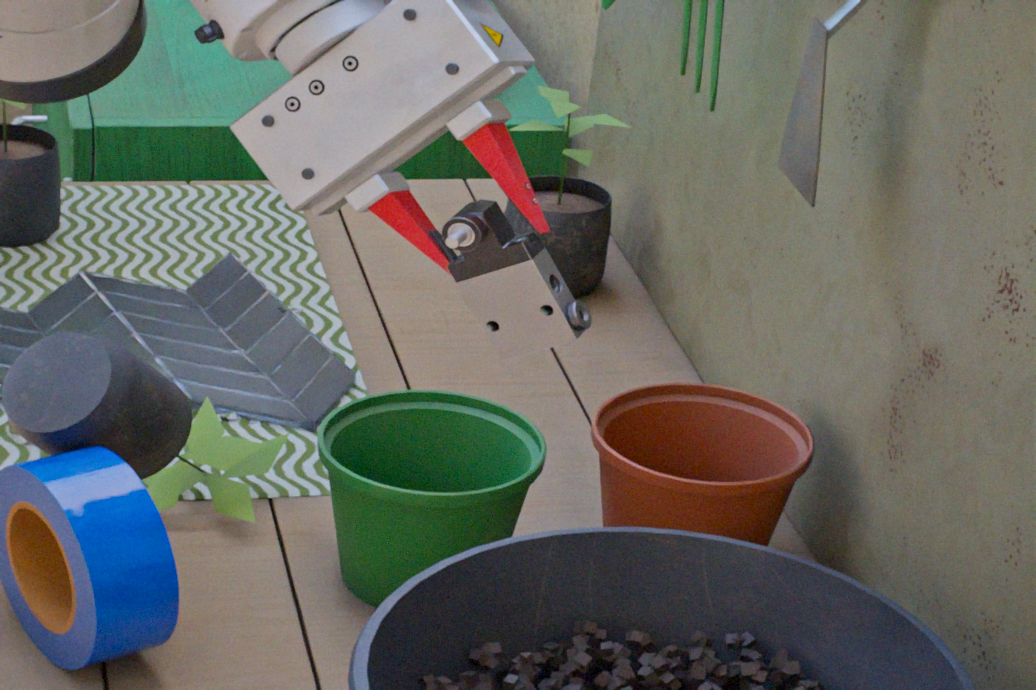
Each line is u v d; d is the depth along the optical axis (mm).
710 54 1644
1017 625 1194
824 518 1455
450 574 1219
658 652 1282
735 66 1593
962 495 1255
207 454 1434
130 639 1268
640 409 1452
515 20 2355
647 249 1806
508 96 2098
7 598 1367
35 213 1782
